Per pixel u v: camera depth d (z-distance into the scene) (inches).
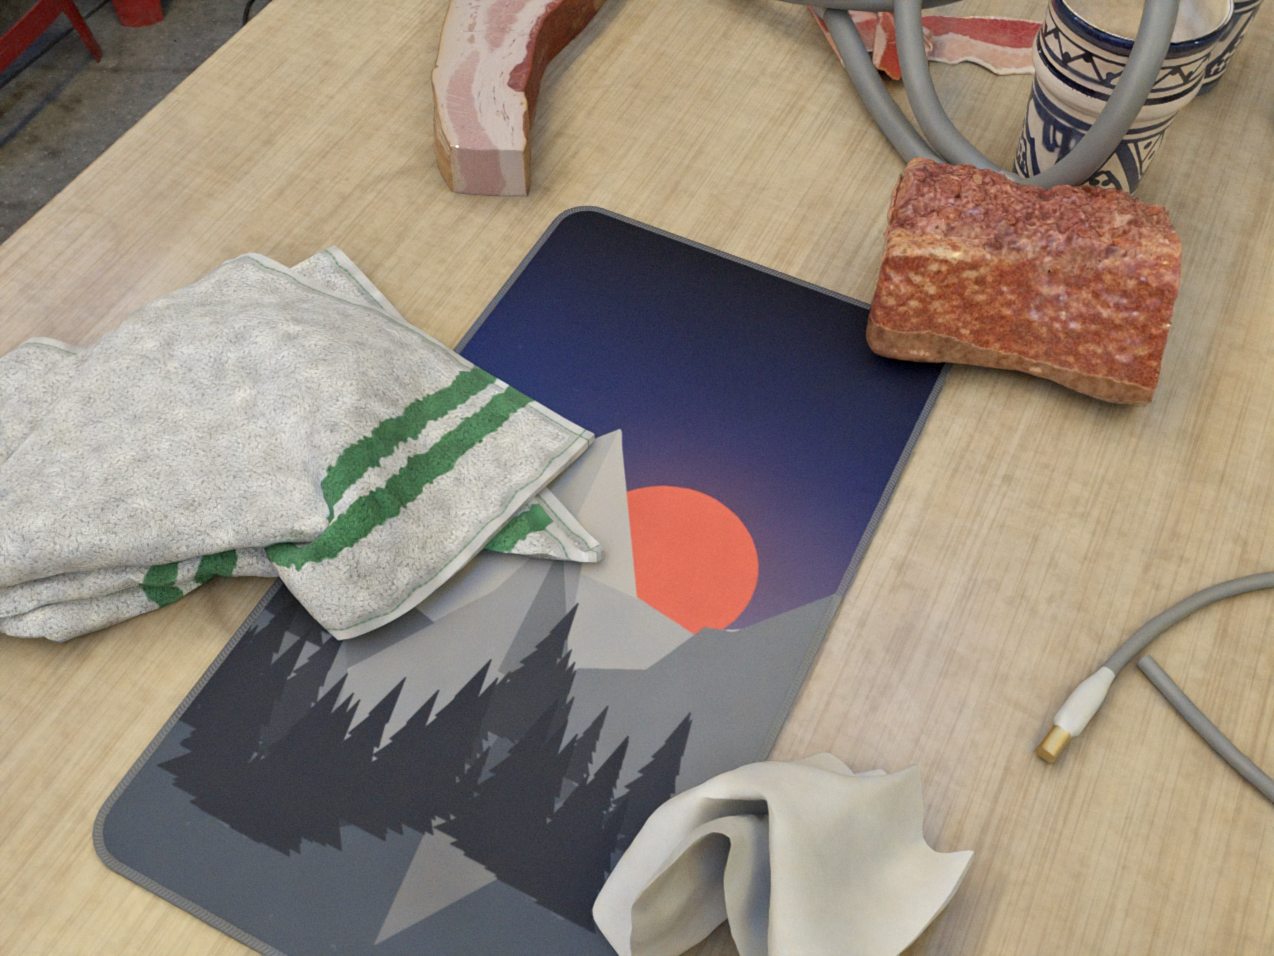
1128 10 24.79
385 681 19.86
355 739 19.31
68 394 21.31
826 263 25.28
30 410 21.73
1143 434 22.95
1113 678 19.87
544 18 27.75
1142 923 18.01
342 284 24.29
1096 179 24.88
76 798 18.85
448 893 18.01
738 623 20.52
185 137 27.16
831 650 20.40
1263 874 18.43
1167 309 21.58
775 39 29.32
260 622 20.42
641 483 22.06
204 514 19.66
